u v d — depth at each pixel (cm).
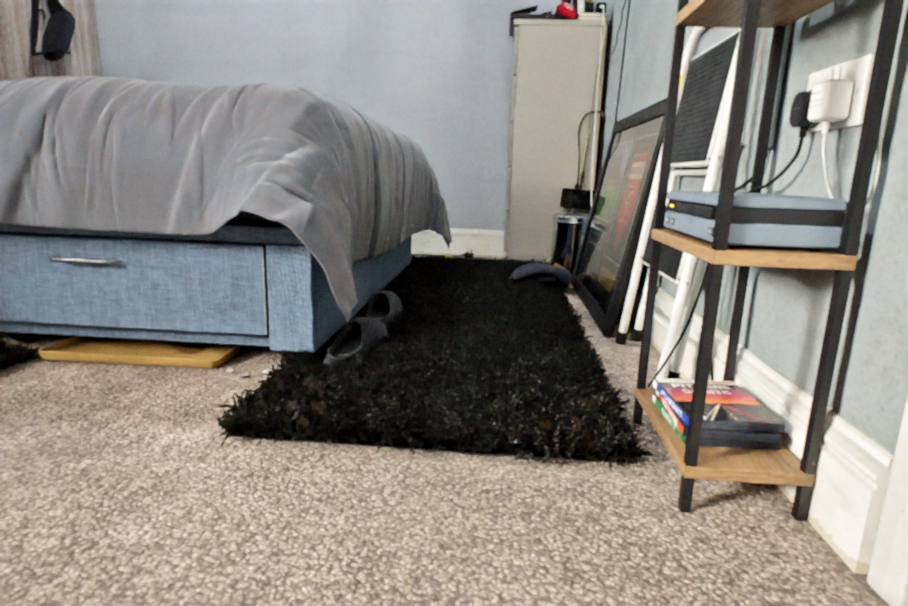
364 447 93.9
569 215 253.8
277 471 85.6
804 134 83.3
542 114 265.9
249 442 94.3
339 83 304.1
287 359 124.3
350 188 119.8
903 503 60.7
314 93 117.0
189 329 127.8
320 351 132.0
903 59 66.1
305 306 124.4
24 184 113.5
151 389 115.1
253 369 128.5
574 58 259.5
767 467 77.1
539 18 256.8
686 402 88.0
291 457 89.9
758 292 100.0
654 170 152.4
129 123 112.1
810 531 75.1
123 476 82.8
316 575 63.9
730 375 102.7
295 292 123.9
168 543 68.5
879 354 67.7
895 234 66.0
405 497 79.8
